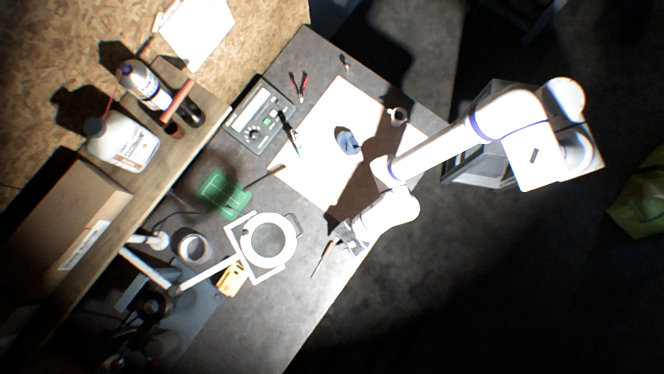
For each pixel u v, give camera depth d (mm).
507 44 2752
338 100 1748
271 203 1686
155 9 1014
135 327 1600
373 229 1475
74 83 941
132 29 991
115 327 1613
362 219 1487
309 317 1621
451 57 2737
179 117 1096
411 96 2696
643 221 2374
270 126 1682
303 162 1708
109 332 1610
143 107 1100
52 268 960
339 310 2496
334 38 2754
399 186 1558
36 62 828
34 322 1018
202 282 1626
